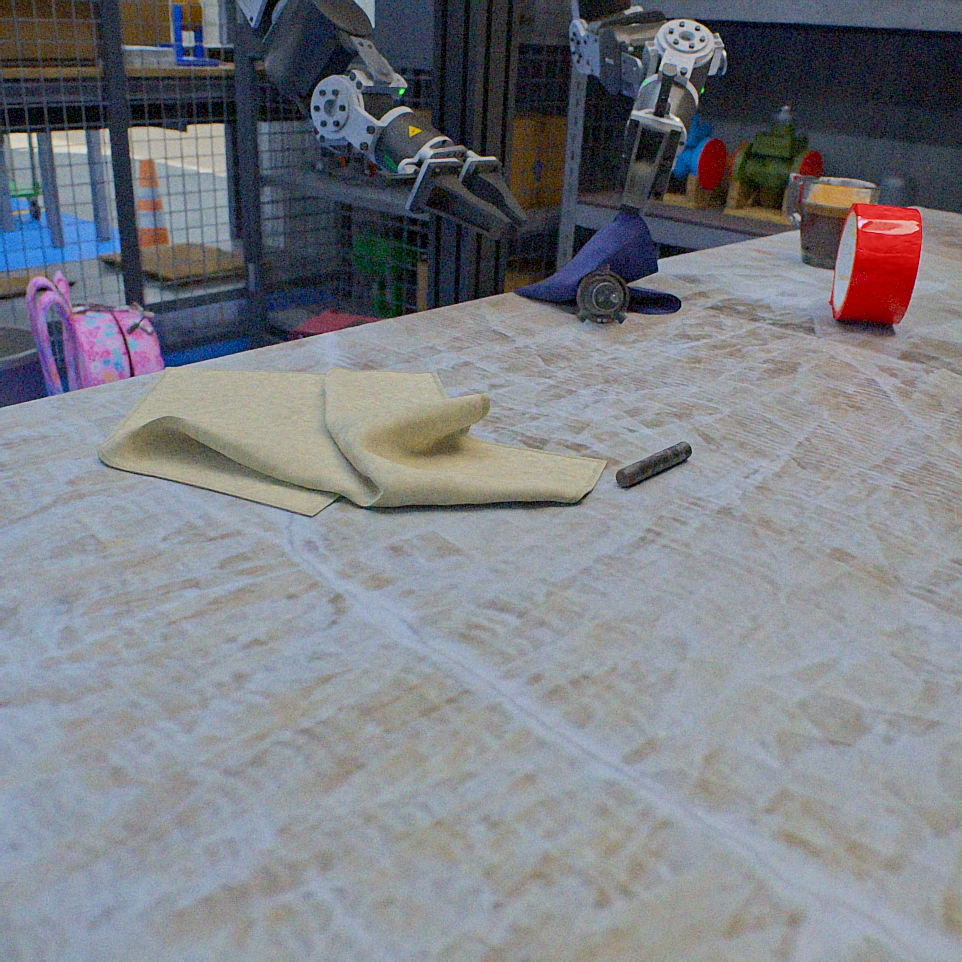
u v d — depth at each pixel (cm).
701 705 33.3
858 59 219.1
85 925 23.8
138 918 24.1
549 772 29.9
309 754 30.1
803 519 46.9
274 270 302.3
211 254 327.2
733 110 243.6
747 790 29.5
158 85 260.3
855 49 218.9
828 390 65.2
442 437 52.1
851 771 30.5
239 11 255.0
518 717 32.3
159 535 42.4
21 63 227.1
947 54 206.0
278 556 41.3
